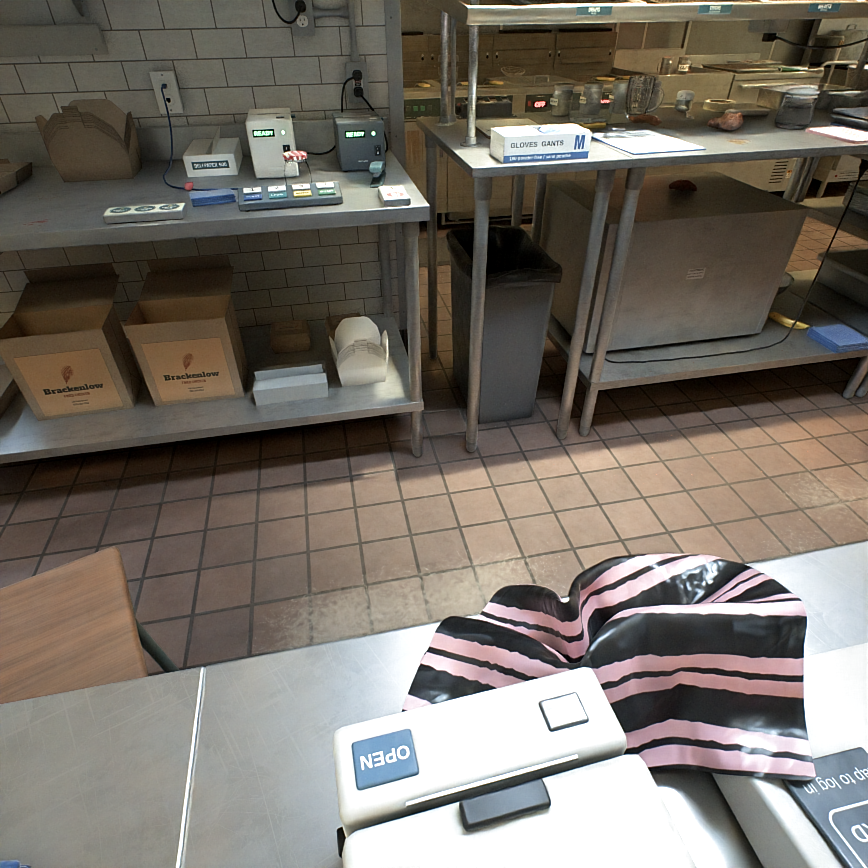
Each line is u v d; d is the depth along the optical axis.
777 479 1.954
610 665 0.361
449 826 0.241
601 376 2.026
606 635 0.366
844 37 4.218
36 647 0.780
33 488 1.947
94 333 1.707
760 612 0.358
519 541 1.740
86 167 1.688
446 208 3.931
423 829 0.240
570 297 2.182
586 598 0.442
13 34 1.656
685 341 2.181
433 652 0.445
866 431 2.165
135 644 0.784
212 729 0.413
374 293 2.411
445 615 1.534
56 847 0.356
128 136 1.682
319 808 0.372
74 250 2.069
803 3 1.543
